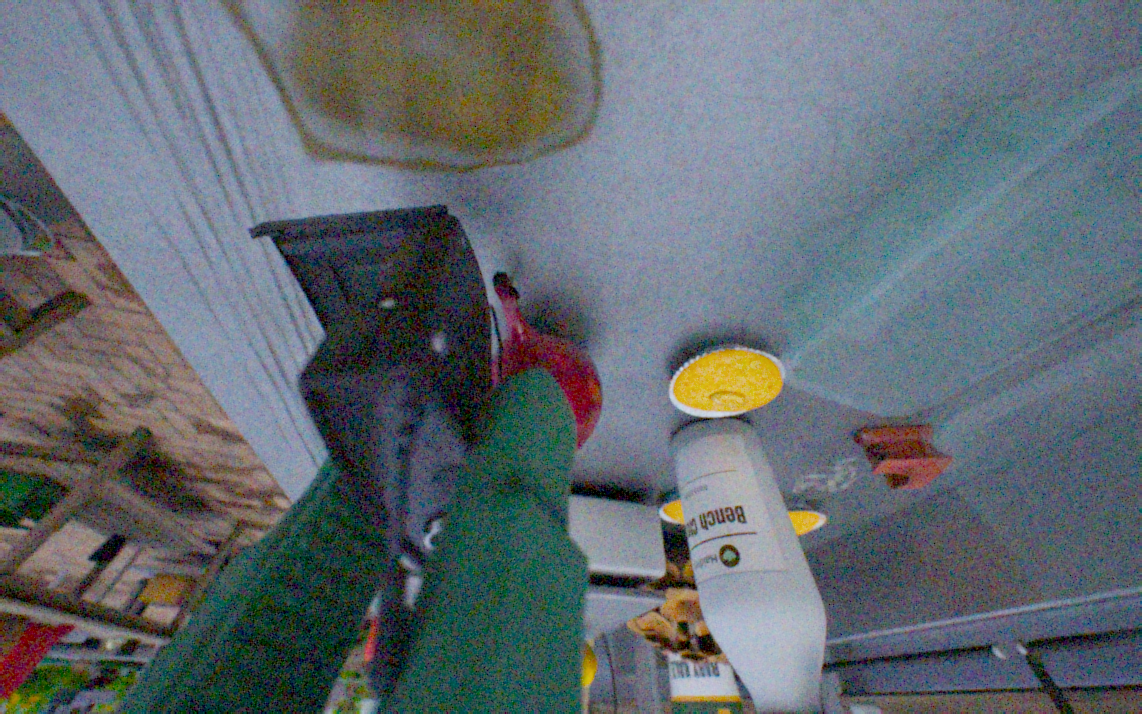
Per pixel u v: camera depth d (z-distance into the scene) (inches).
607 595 12.20
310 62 5.20
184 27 4.98
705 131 5.74
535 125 5.71
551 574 2.10
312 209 6.78
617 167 6.15
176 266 7.73
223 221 6.98
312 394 2.13
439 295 3.03
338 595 2.87
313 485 3.15
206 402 72.50
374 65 5.21
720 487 9.59
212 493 104.46
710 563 8.75
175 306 8.52
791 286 7.78
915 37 4.90
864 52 5.02
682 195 6.46
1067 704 11.10
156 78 5.39
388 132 5.82
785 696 7.17
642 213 6.70
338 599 2.86
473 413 2.93
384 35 4.98
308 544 2.76
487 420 2.83
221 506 111.34
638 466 13.61
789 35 4.91
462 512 2.14
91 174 6.41
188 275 7.89
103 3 4.82
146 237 7.26
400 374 2.16
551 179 6.31
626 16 4.81
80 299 53.03
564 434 3.23
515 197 6.54
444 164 6.15
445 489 2.95
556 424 3.14
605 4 4.73
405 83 5.36
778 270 7.50
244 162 6.21
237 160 6.19
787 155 5.96
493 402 3.00
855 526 17.43
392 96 5.48
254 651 2.31
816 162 6.03
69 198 6.73
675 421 11.46
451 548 1.98
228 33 5.01
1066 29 4.81
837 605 17.87
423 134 5.85
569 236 7.06
